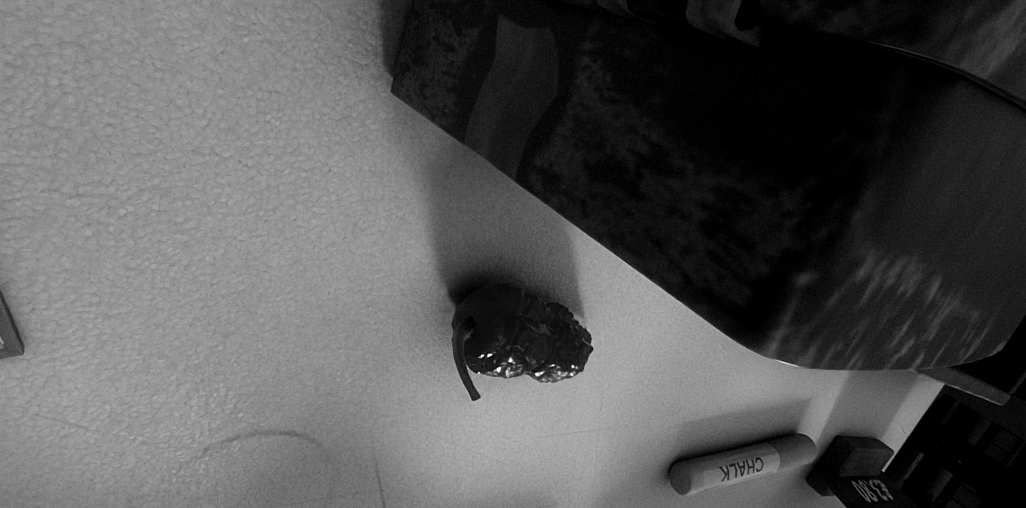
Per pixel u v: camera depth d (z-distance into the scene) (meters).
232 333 0.170
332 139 0.160
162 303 0.156
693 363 0.303
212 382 0.173
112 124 0.133
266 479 0.198
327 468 0.210
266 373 0.181
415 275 0.193
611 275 0.241
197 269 0.157
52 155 0.130
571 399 0.264
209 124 0.143
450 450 0.238
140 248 0.147
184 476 0.182
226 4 0.134
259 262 0.165
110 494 0.172
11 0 0.116
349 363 0.195
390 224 0.180
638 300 0.258
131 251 0.147
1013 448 3.294
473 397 0.162
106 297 0.148
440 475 0.242
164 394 0.167
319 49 0.149
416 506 0.243
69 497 0.166
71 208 0.136
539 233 0.212
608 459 0.302
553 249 0.219
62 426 0.157
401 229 0.183
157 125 0.138
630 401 0.289
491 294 0.191
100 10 0.124
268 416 0.188
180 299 0.158
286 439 0.195
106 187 0.138
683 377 0.304
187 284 0.157
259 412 0.186
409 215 0.182
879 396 0.472
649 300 0.262
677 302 0.273
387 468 0.225
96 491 0.170
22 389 0.148
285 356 0.182
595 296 0.242
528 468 0.271
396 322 0.197
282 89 0.148
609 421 0.287
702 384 0.318
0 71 0.120
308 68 0.149
